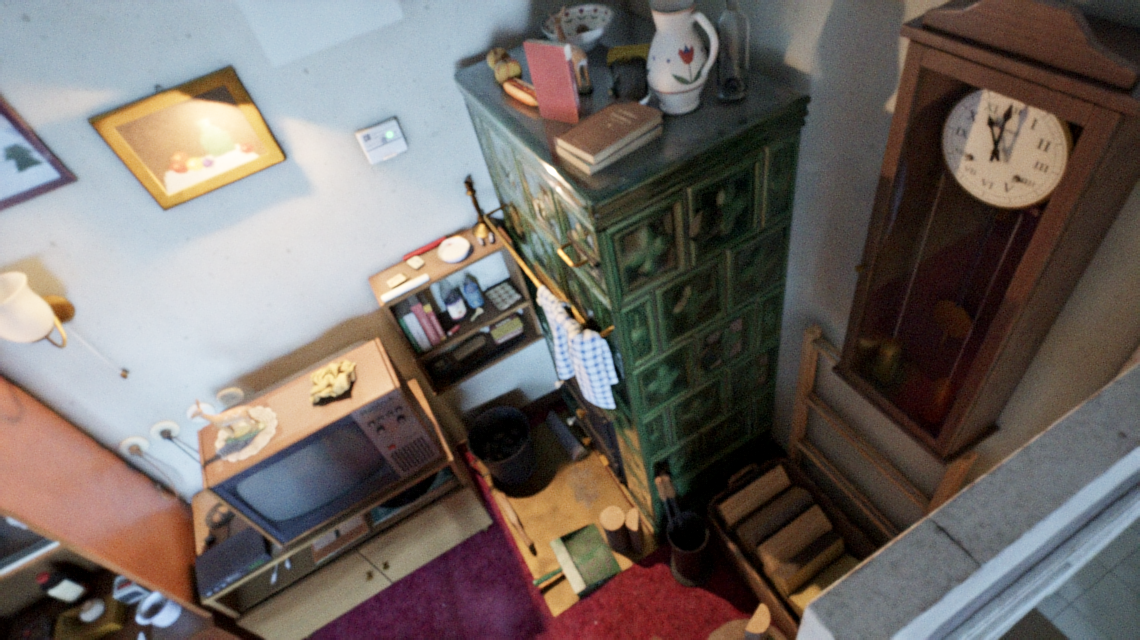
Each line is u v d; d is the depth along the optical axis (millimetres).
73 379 1805
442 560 2577
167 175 1607
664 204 1332
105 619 2068
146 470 2110
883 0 1168
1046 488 389
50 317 1546
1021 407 1343
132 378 1891
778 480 2263
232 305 1910
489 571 2510
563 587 2414
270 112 1642
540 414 2987
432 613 2437
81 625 2068
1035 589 1236
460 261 2060
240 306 1925
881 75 1252
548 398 2974
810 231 1698
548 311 1739
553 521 2605
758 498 2244
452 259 2039
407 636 2395
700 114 1364
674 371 1760
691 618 2261
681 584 2347
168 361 1916
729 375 1929
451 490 2305
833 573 2046
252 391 2131
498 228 2145
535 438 2898
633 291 1463
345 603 2342
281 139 1695
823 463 2293
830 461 2237
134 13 1388
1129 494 914
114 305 1738
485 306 2314
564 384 2439
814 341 1838
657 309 1546
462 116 1914
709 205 1409
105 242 1632
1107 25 863
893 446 1840
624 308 1479
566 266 1690
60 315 1664
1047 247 935
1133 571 2121
